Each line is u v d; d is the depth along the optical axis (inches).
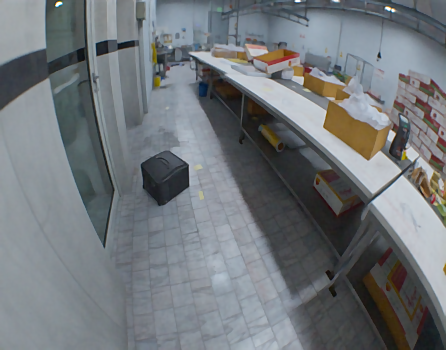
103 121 51.90
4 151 7.34
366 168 28.62
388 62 167.27
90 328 18.24
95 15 35.98
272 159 77.77
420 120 73.04
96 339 18.63
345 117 34.64
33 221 11.78
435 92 51.25
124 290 39.63
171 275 46.65
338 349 29.59
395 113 112.49
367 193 23.98
